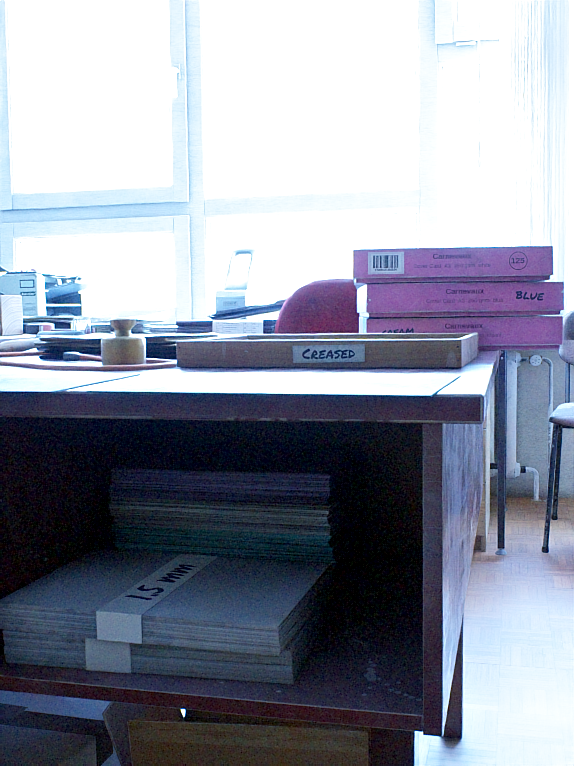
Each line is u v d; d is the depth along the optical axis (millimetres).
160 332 3346
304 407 780
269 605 909
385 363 1074
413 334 1323
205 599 931
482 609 2474
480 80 3611
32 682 893
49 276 3891
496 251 1449
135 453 1293
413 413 758
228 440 1370
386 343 1071
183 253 4159
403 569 1253
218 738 1141
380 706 820
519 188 3570
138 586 976
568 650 2165
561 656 2129
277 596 937
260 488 1127
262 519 1125
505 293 1463
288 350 1105
